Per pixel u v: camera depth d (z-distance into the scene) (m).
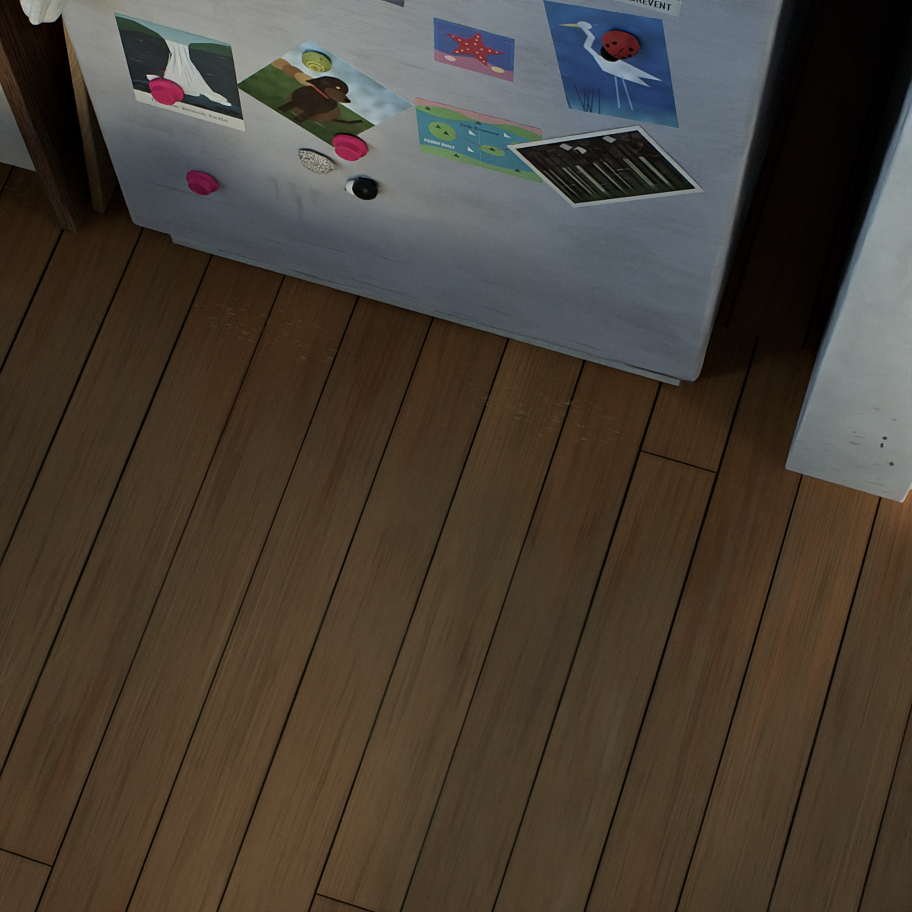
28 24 1.939
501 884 1.971
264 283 2.213
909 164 1.528
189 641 2.067
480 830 1.991
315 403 2.160
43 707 2.044
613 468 2.127
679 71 1.547
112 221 2.244
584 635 2.062
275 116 1.813
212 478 2.131
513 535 2.102
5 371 2.181
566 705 2.035
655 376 2.142
